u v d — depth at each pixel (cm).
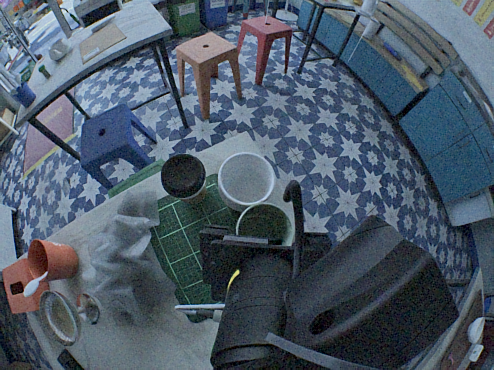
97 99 134.7
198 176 25.6
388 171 124.1
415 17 75.8
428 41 80.0
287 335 5.8
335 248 8.5
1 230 68.9
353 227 109.1
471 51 46.9
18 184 103.9
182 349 26.1
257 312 9.4
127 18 62.5
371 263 5.9
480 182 67.4
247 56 155.2
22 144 117.8
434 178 114.5
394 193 118.3
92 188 108.9
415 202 116.9
